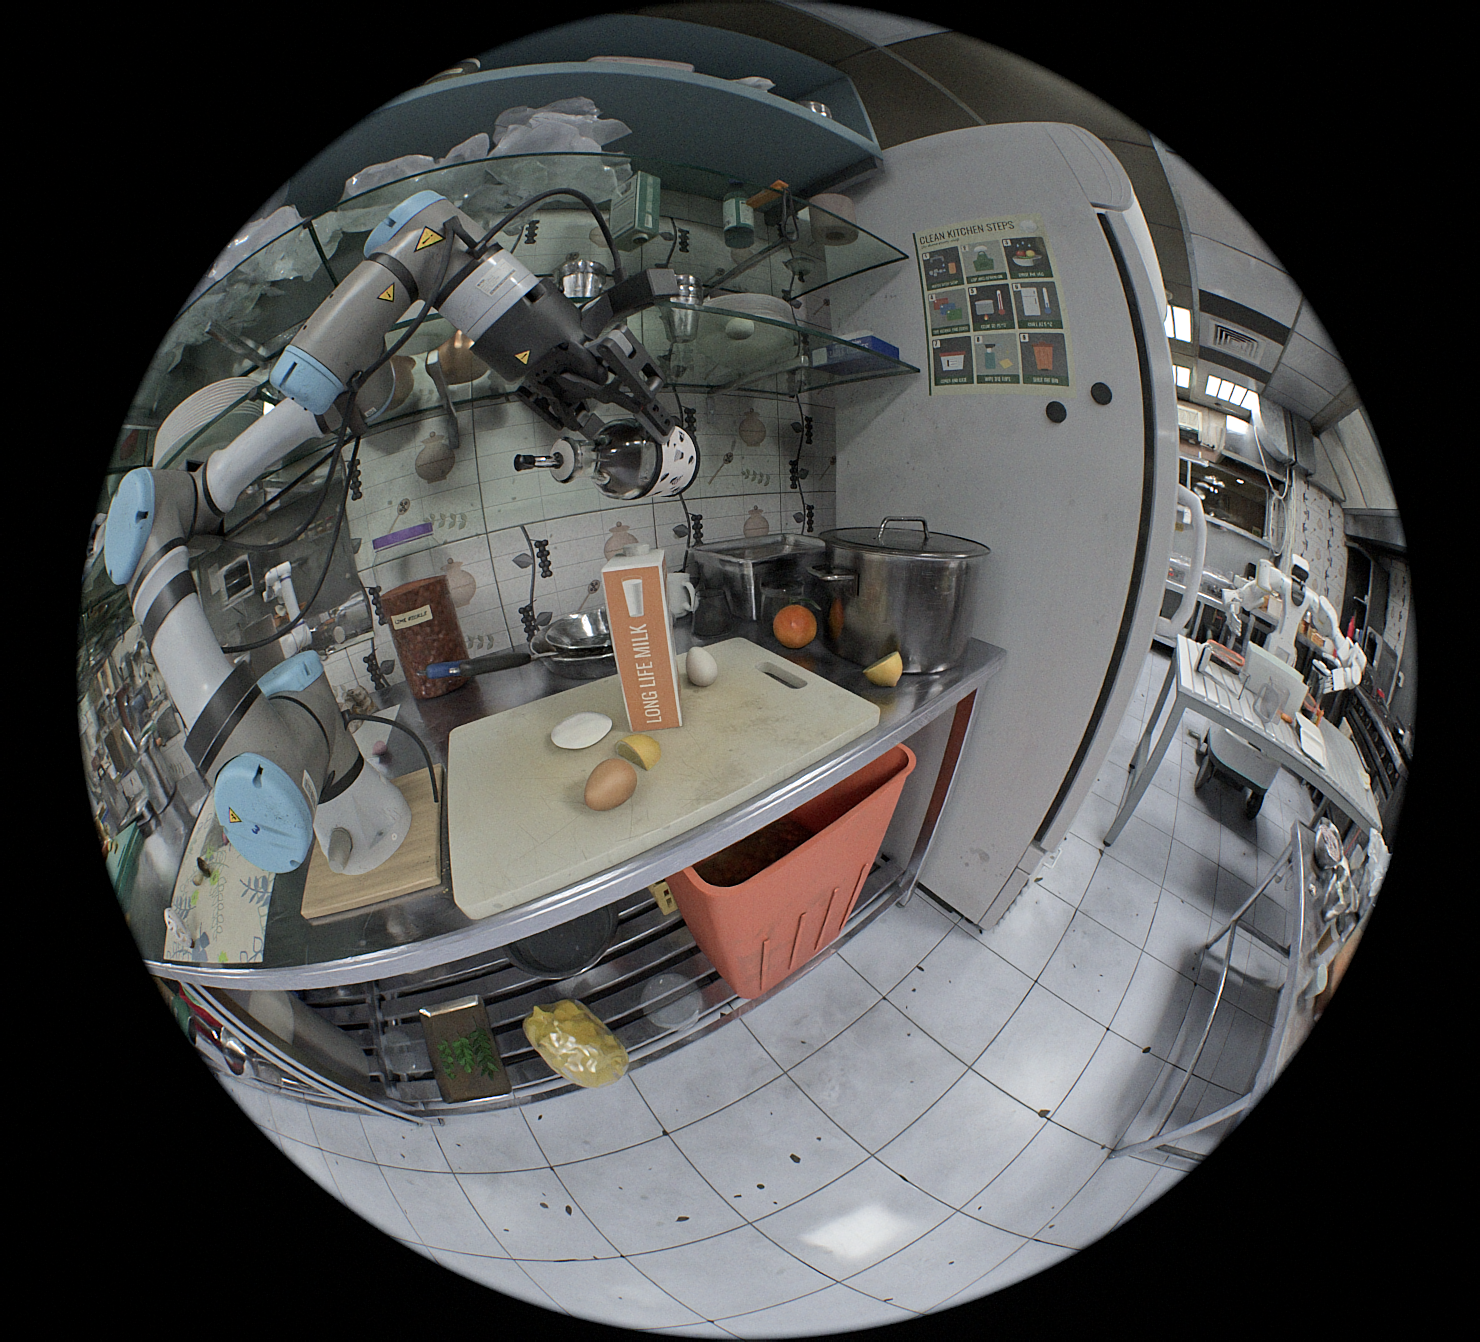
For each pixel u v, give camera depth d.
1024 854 0.753
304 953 0.140
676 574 0.897
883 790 0.557
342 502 0.218
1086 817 1.217
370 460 0.484
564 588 0.837
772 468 1.028
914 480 0.767
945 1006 0.739
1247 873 0.565
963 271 0.447
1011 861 0.788
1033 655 0.660
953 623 0.560
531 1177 0.258
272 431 0.108
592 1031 0.565
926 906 1.046
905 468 0.774
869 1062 0.639
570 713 0.502
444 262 0.096
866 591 0.572
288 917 0.161
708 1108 0.552
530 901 0.271
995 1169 0.232
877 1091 0.560
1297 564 0.435
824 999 0.822
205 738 0.073
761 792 0.393
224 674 0.100
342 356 0.093
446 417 0.550
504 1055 0.526
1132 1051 0.347
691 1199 0.297
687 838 0.342
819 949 0.820
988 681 0.763
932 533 0.695
